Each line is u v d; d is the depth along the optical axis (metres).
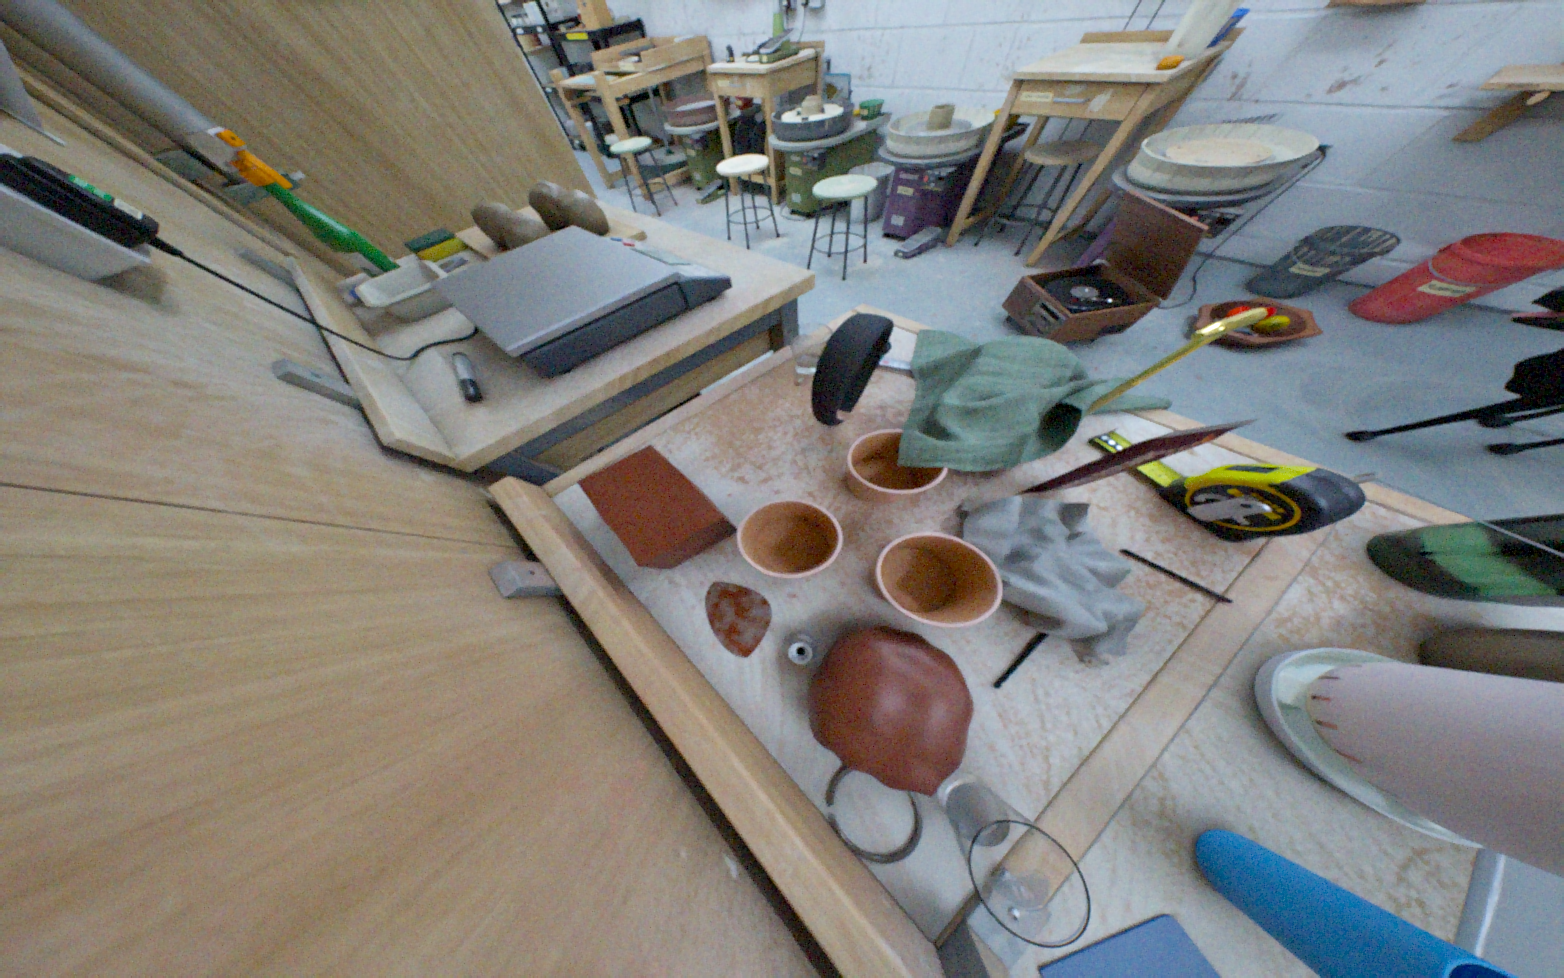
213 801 0.101
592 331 0.390
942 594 0.304
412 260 0.671
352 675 0.153
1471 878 0.198
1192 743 0.241
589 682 0.257
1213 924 0.200
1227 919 0.201
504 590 0.271
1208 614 0.280
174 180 0.559
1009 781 0.242
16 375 0.159
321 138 0.765
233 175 0.608
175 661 0.119
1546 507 0.936
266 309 0.409
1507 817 0.159
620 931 0.142
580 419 0.444
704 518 0.296
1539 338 1.211
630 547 0.293
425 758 0.146
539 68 3.341
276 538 0.181
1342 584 0.280
